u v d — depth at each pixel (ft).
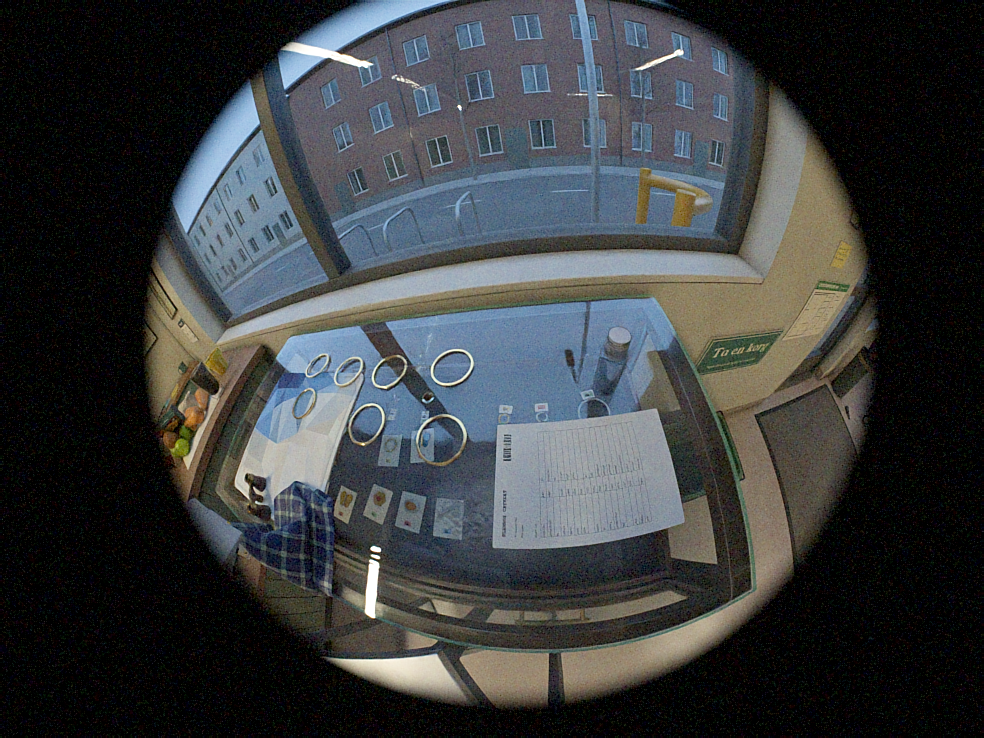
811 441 2.016
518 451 0.835
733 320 1.565
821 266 0.914
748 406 3.139
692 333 1.712
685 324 1.640
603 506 0.638
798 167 0.511
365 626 0.769
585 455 0.782
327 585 0.411
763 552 1.287
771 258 1.082
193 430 0.949
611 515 0.610
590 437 0.828
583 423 0.873
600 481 0.703
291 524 0.483
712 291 1.375
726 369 2.087
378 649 1.132
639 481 0.669
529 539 0.599
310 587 0.368
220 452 1.109
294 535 0.457
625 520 0.586
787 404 2.827
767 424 2.777
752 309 1.447
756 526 1.681
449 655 0.323
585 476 0.727
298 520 0.524
